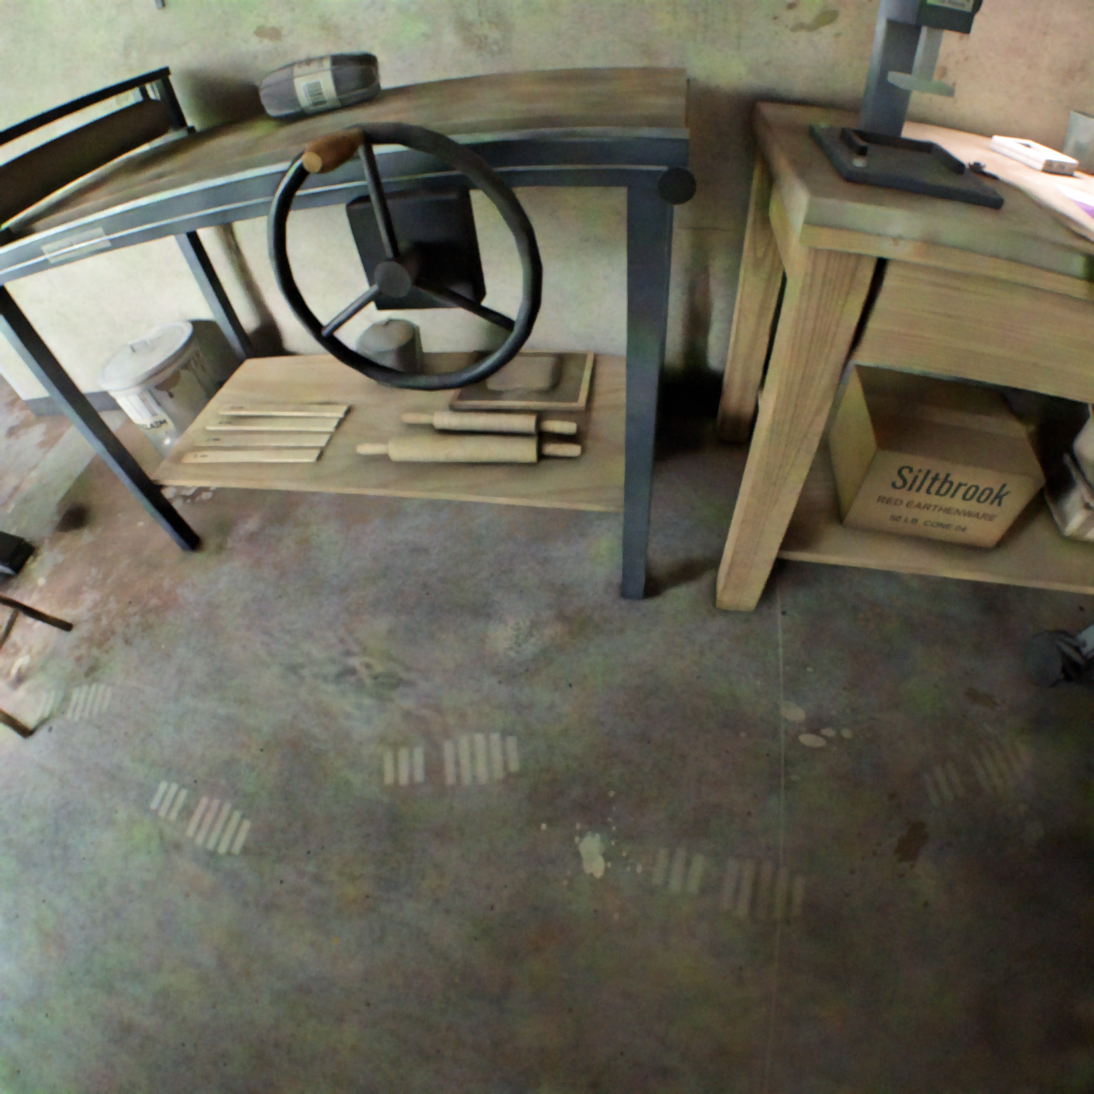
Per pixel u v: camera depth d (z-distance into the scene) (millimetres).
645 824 882
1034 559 921
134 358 1253
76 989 697
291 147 522
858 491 910
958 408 887
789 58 735
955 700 960
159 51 773
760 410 775
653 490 1316
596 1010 716
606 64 801
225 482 1092
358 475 1065
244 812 910
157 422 1328
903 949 722
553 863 853
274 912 806
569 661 1068
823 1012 683
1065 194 543
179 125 853
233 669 1090
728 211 1003
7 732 1003
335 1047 682
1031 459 806
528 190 1031
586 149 469
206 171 544
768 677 1022
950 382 934
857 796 877
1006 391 1184
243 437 1168
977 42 623
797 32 695
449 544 1254
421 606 1160
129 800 918
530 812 904
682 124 468
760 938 761
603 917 798
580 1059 674
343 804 920
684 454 1384
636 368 683
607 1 707
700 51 756
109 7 680
